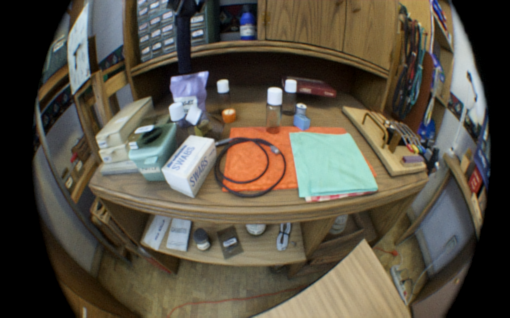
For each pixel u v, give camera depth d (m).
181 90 0.331
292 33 0.348
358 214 0.495
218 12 0.429
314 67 0.635
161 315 0.413
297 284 0.633
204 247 0.409
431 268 0.324
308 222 0.424
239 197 0.229
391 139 0.281
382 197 0.223
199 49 0.360
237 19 0.535
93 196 0.546
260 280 0.658
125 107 0.322
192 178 0.212
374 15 0.271
